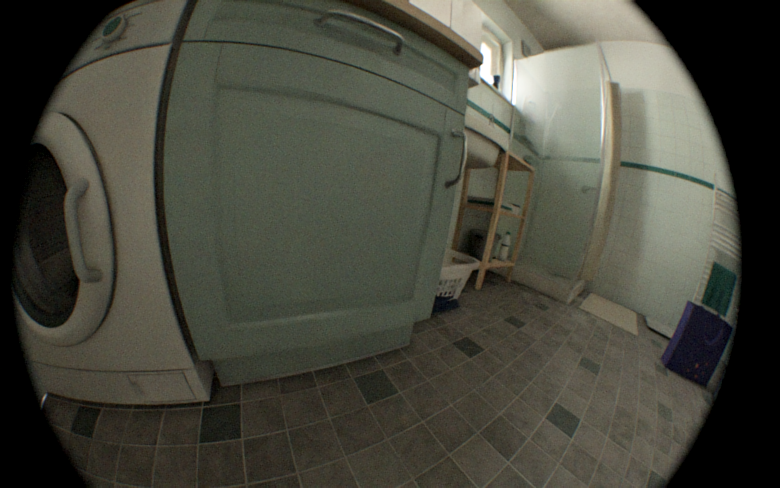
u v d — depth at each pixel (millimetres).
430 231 492
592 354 631
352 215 387
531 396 475
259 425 353
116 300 216
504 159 1011
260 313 363
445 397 491
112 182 173
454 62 367
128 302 230
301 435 355
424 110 379
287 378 497
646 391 364
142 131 177
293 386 476
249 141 264
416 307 557
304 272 378
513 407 446
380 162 378
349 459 321
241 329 348
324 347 534
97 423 163
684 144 478
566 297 1141
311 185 334
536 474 261
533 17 963
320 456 318
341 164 345
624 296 1151
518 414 422
